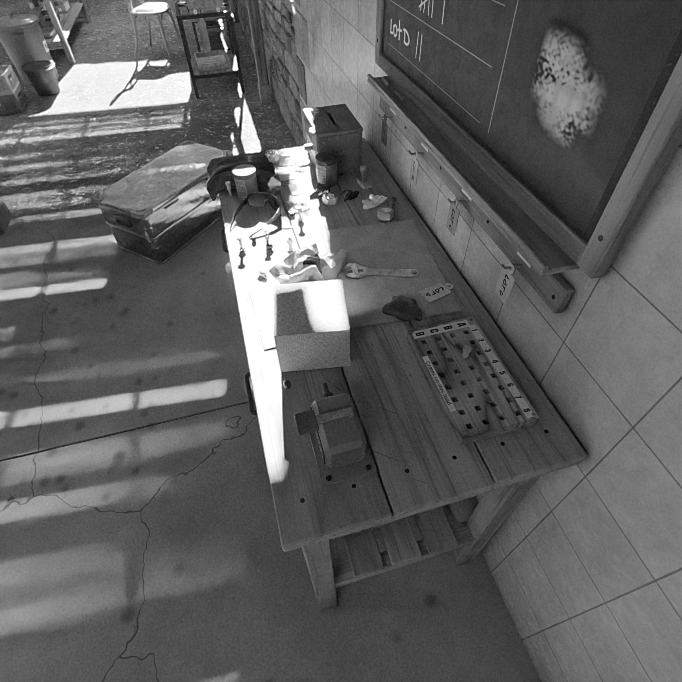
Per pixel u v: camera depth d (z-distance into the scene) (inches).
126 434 73.62
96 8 269.06
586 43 24.98
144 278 99.94
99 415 76.16
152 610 56.62
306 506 31.54
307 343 36.66
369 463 33.42
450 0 37.22
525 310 38.16
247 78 183.47
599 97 24.94
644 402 27.75
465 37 36.30
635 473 29.78
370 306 44.61
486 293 44.03
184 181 101.41
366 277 47.55
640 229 25.33
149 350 85.74
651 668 32.29
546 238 31.31
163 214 98.00
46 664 52.96
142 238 98.58
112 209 95.87
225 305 93.68
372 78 51.43
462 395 36.07
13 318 92.19
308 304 37.92
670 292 24.35
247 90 174.43
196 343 86.73
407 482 32.59
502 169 34.94
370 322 43.14
